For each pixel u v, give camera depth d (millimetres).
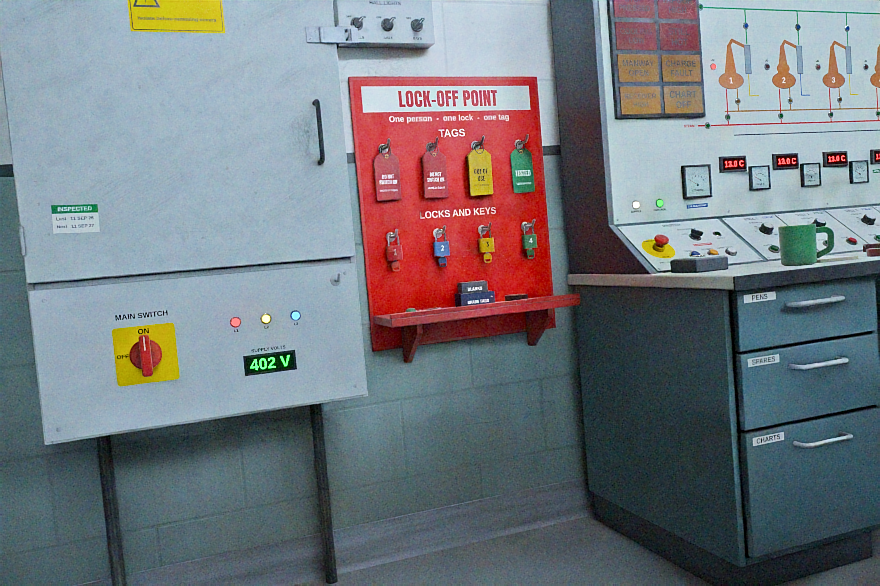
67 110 1625
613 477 2202
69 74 1625
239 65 1747
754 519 1720
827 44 2370
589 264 2209
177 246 1709
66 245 1631
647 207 2152
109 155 1656
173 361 1727
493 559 2109
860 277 1816
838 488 1807
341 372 1864
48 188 1616
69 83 1625
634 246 2049
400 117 2129
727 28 2234
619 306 2086
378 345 2122
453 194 2190
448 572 2049
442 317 2006
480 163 2192
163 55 1690
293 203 1798
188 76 1709
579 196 2224
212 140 1730
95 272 1652
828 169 2384
